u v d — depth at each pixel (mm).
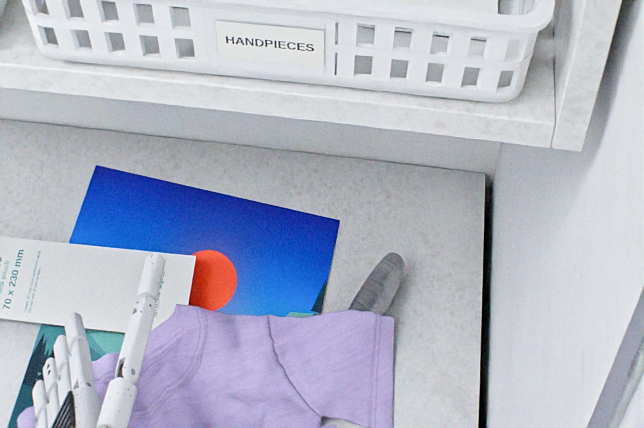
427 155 1032
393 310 963
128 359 729
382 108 520
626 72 482
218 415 905
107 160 1038
